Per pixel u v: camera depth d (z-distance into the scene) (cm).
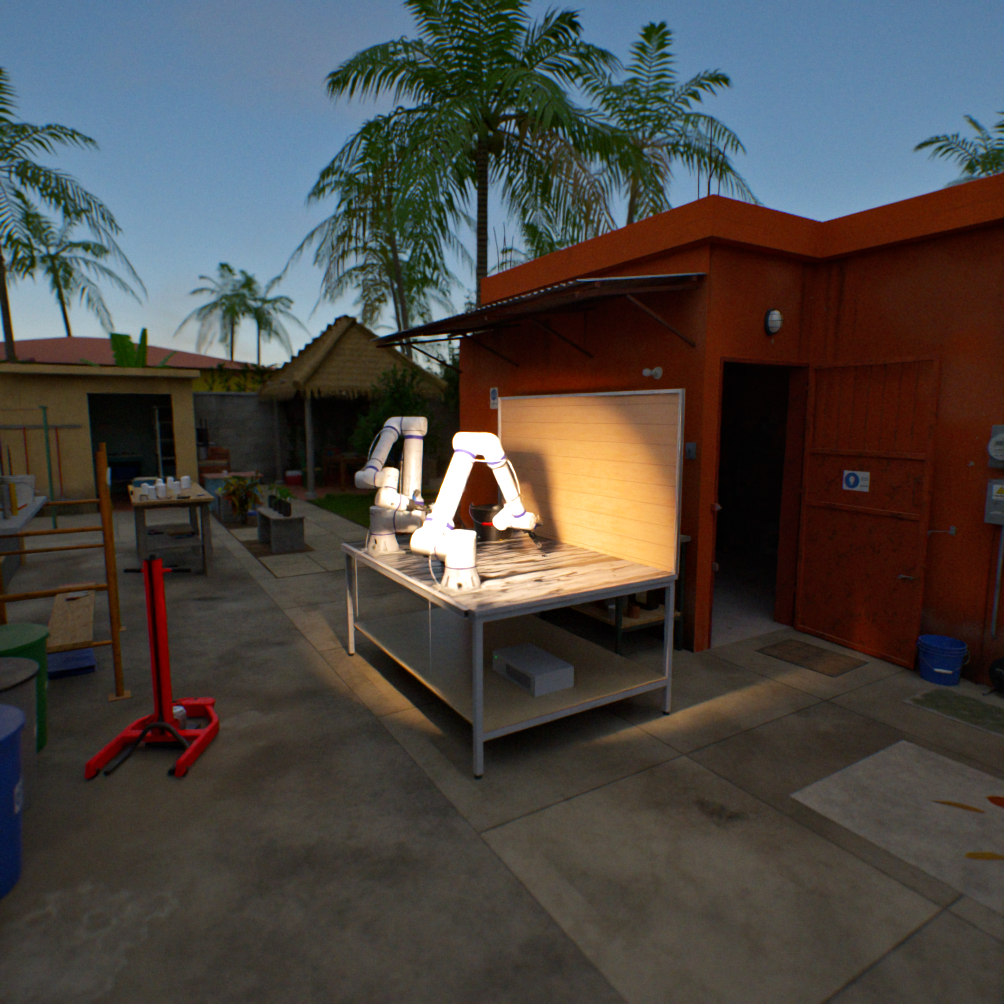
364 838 261.3
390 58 1004.0
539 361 605.4
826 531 485.5
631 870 242.8
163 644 323.5
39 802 285.7
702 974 197.6
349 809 280.5
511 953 205.4
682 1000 188.9
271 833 264.4
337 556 782.0
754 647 476.0
